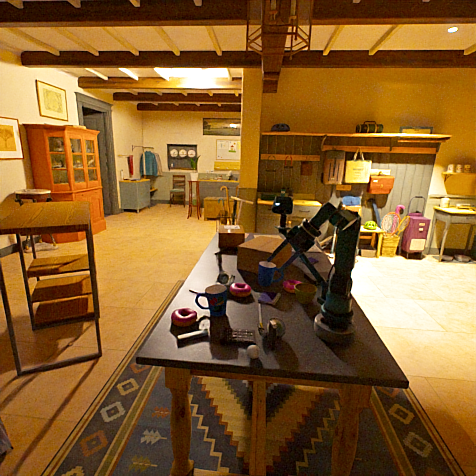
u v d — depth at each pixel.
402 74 4.017
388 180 4.237
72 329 2.391
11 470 1.319
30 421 1.562
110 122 6.533
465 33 3.131
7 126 3.942
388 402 1.738
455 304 2.988
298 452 1.427
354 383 0.880
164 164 8.515
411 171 4.308
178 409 1.074
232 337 1.033
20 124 4.175
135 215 6.992
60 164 4.679
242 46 3.683
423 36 3.235
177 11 2.639
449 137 3.924
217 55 3.864
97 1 2.684
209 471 1.208
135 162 7.967
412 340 2.362
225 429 1.539
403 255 4.530
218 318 1.174
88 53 4.018
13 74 4.021
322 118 4.261
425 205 4.411
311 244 0.861
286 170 4.484
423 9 2.449
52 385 1.809
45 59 4.095
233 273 1.636
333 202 4.536
